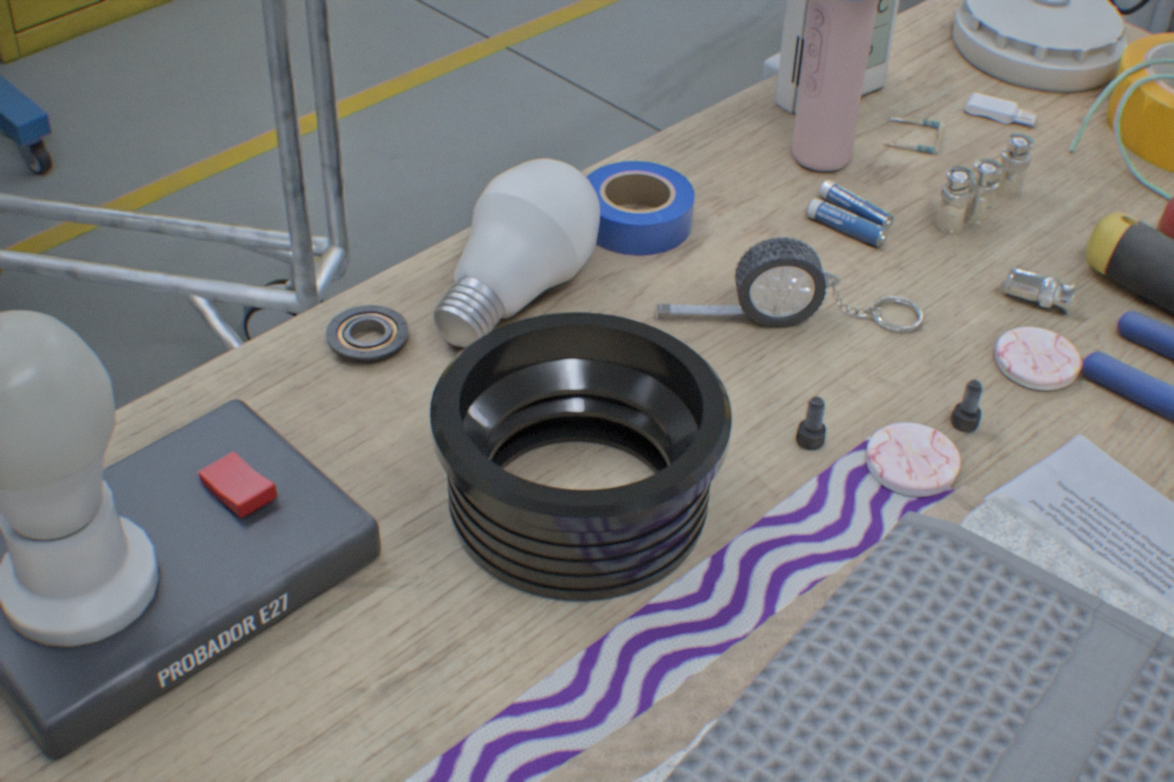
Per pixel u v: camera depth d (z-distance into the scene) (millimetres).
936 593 528
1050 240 745
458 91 2599
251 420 594
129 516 551
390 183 2369
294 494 563
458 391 558
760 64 2707
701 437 543
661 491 521
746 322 686
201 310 1713
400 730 507
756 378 656
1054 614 521
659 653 536
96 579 500
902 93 856
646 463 611
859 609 522
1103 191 783
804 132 773
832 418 637
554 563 539
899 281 714
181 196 2329
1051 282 692
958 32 891
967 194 731
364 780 491
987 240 743
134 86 2596
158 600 520
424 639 539
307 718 510
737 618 549
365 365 655
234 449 581
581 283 705
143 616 514
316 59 1598
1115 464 618
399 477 602
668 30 2798
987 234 747
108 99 2560
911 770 469
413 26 2785
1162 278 688
